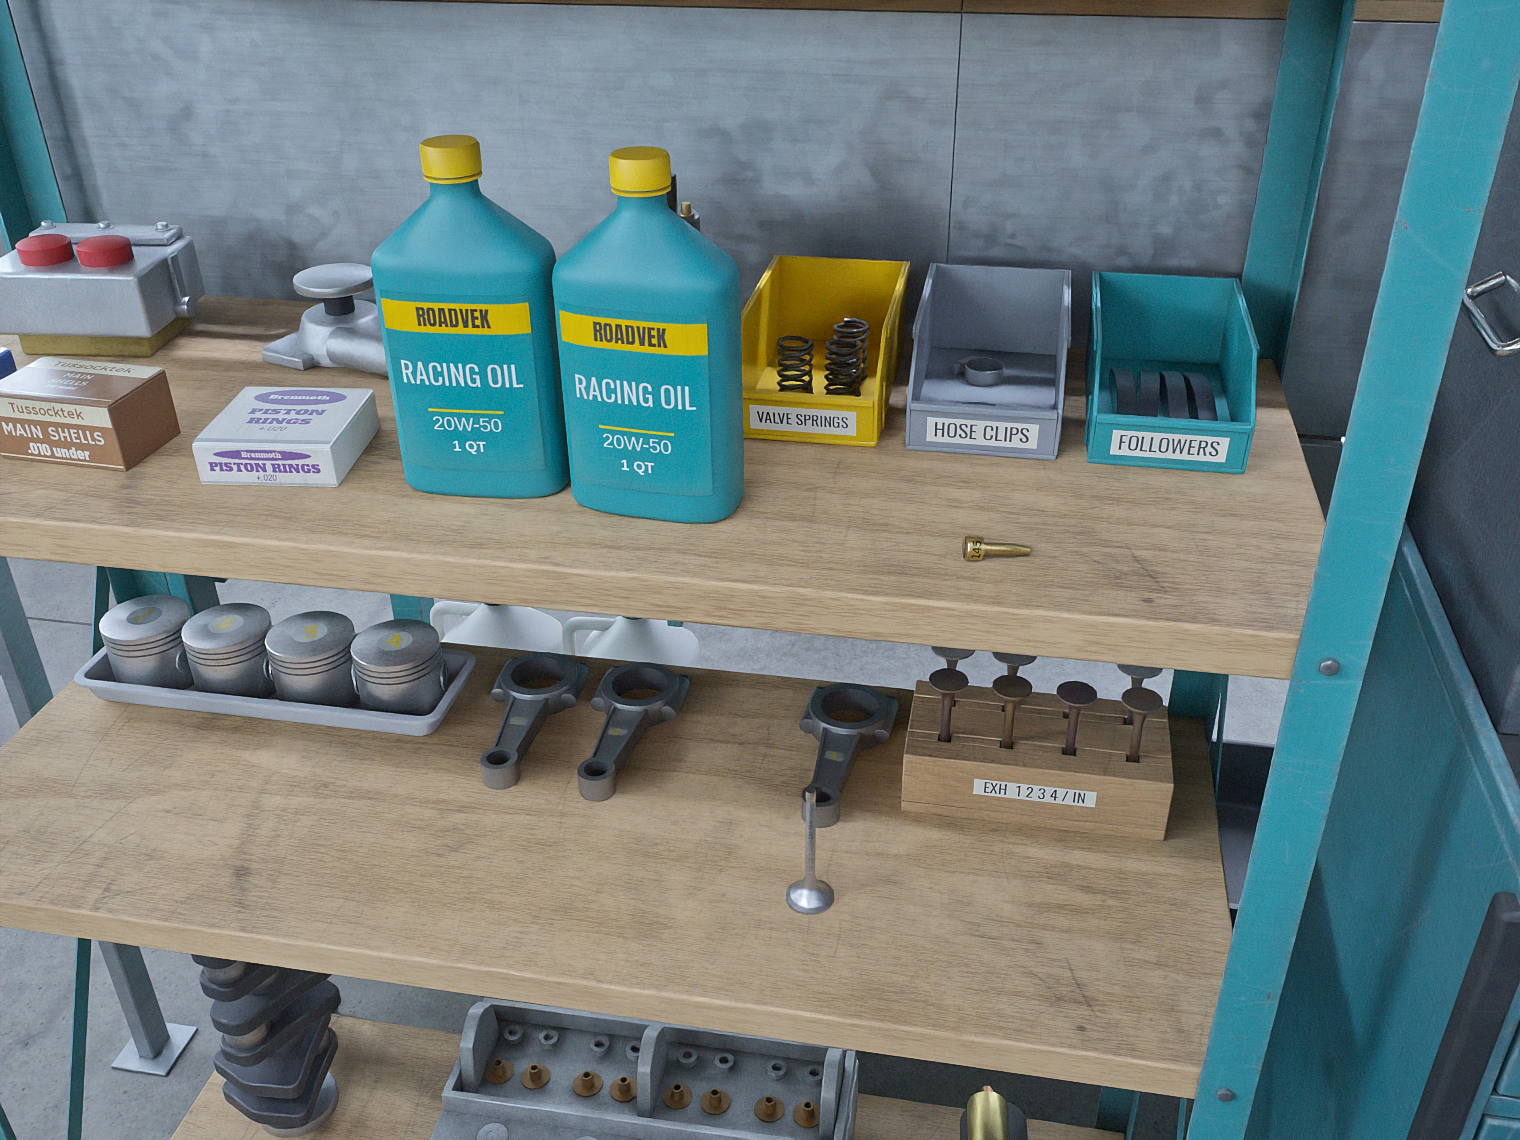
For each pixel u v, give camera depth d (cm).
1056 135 108.0
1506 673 83.5
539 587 84.6
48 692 157.4
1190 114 105.4
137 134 122.4
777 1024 100.8
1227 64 103.1
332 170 120.7
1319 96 100.5
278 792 121.4
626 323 81.6
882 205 113.3
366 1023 175.1
